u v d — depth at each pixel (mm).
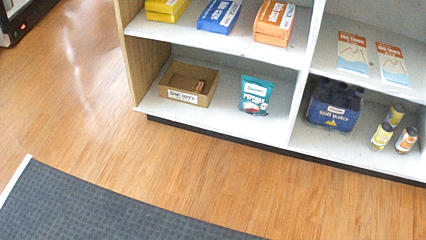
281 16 984
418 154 1195
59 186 1181
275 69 1435
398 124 1237
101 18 1949
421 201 1170
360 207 1165
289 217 1143
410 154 1195
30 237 1027
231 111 1319
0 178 1181
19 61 1680
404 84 913
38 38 1824
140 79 1284
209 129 1277
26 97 1492
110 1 2091
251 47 997
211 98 1357
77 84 1556
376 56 1005
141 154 1303
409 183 1216
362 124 1294
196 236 1086
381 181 1239
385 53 1011
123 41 1081
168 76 1392
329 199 1190
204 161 1293
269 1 1043
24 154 1270
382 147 1176
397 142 1182
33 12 1837
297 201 1186
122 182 1216
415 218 1120
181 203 1171
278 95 1385
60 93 1514
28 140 1320
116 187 1200
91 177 1222
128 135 1363
